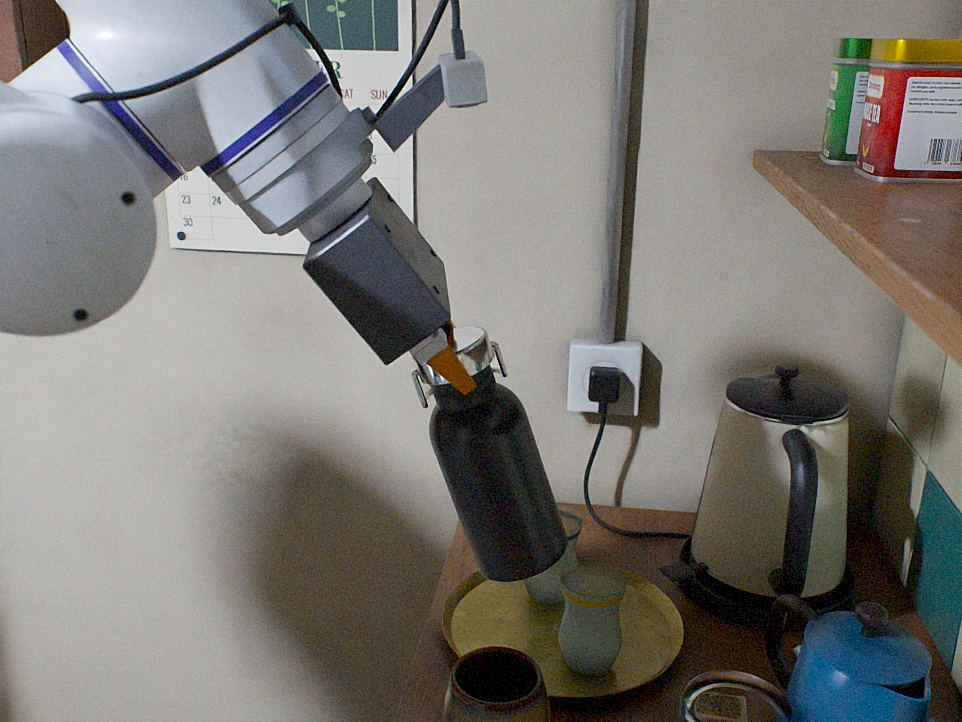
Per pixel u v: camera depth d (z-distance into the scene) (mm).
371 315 603
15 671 1410
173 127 561
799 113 1029
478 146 1084
